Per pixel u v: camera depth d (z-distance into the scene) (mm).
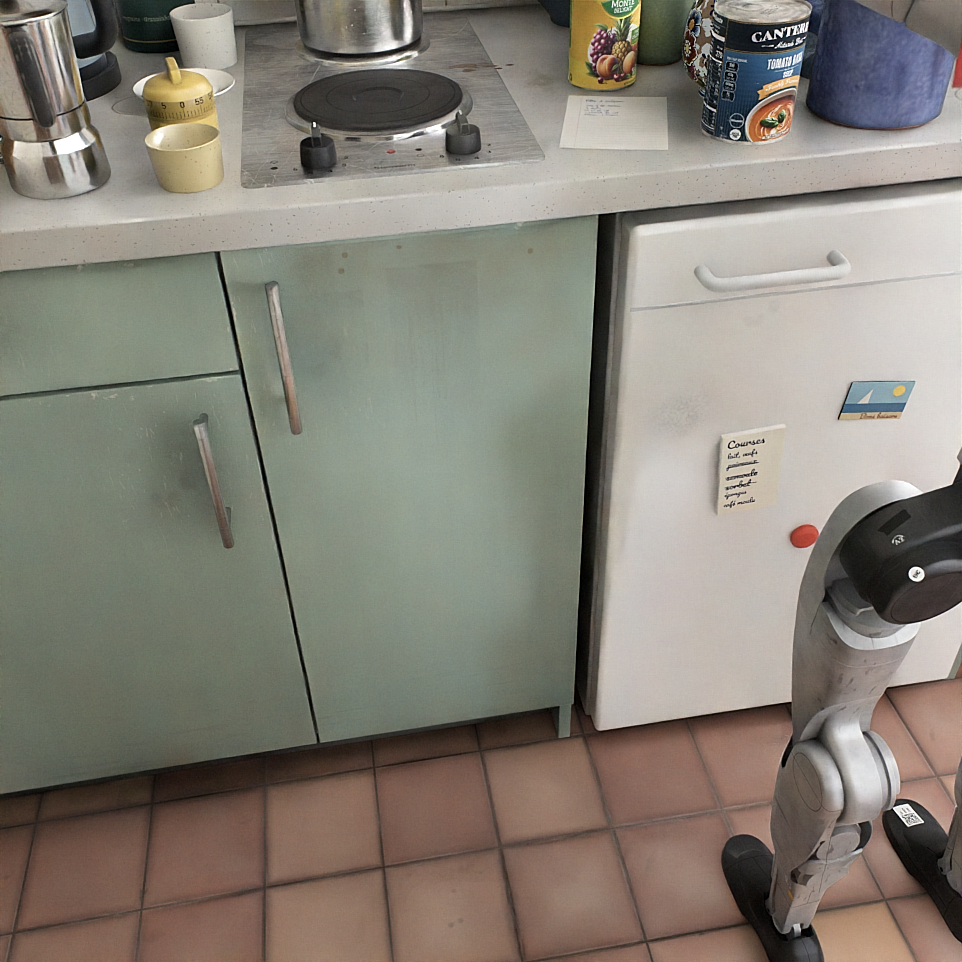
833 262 1024
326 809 1452
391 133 1010
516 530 1226
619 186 947
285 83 1154
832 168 973
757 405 1143
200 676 1292
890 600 839
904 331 1112
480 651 1352
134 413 1036
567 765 1497
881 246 1039
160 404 1035
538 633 1349
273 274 966
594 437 1246
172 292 961
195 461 1085
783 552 1302
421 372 1062
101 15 1061
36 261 901
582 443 1158
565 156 977
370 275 983
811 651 992
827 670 972
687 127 1026
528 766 1498
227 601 1220
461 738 1539
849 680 964
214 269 953
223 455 1086
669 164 955
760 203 1015
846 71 983
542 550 1254
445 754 1518
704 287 1004
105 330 974
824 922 1307
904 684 1529
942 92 996
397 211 926
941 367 1153
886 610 850
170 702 1313
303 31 1208
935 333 1121
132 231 898
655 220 993
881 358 1130
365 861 1388
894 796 1032
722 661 1422
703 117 1008
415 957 1285
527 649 1365
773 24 916
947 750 1502
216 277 959
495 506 1196
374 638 1302
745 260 1022
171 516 1126
